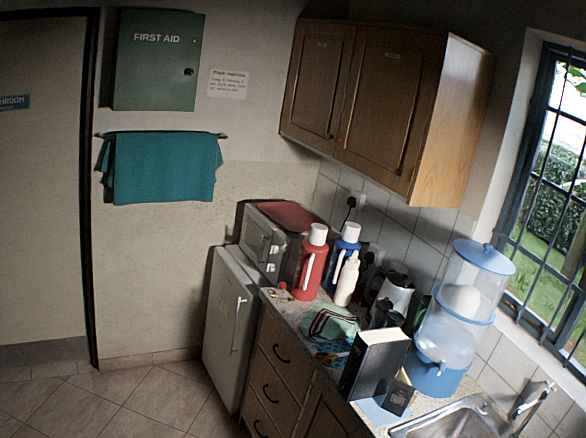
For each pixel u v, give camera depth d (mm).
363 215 2054
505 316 1461
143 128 1874
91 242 2107
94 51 1611
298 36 1803
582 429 1022
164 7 1567
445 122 1234
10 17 1382
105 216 2052
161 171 1923
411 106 1279
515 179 1350
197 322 2650
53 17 1495
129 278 2301
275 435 1950
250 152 2145
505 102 1188
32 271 2167
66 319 2414
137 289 2358
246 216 2191
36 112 1726
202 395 2531
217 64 1814
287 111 2014
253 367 2104
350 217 2152
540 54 1079
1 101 1624
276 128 2116
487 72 1172
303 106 1882
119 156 1801
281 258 1909
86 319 2467
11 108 1663
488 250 1202
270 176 2268
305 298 1822
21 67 1573
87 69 1684
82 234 2142
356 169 1615
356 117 1557
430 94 1185
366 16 1734
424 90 1204
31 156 1835
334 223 2288
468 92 1195
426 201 1401
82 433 2156
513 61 1098
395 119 1364
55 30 1536
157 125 1891
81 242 2192
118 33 1467
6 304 2205
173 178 1959
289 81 1952
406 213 1776
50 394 2347
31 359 2466
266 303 1838
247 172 2206
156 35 1511
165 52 1569
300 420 1722
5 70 1549
